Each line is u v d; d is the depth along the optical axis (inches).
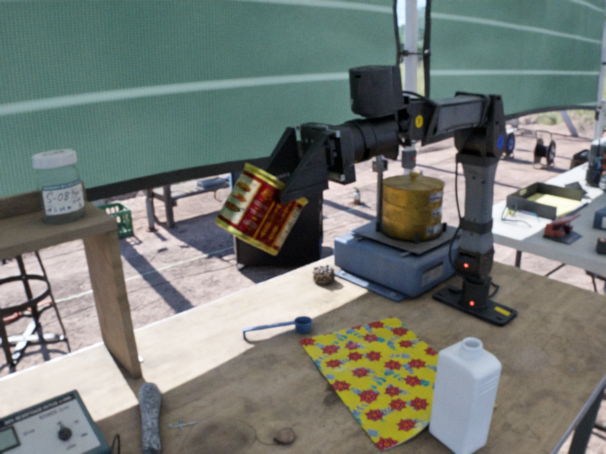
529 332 36.99
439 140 67.75
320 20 48.91
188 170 43.28
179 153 42.11
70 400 26.61
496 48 72.84
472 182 36.46
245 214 22.82
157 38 37.51
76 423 25.34
